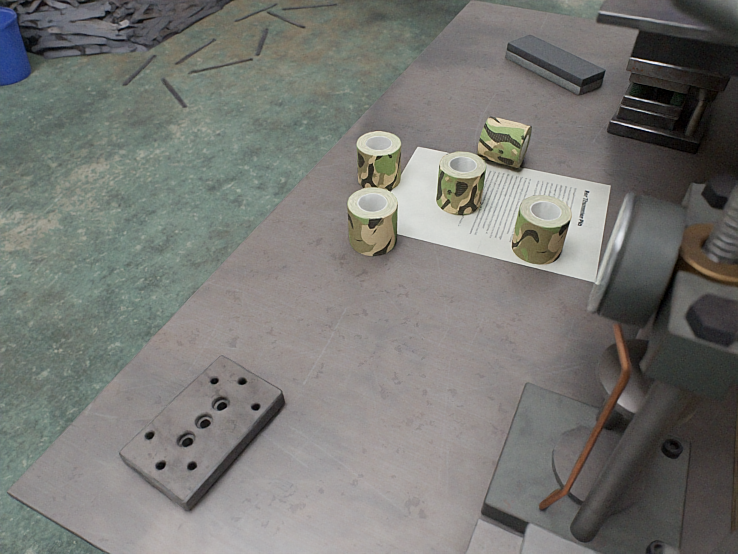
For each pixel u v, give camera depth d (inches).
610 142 29.27
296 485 16.83
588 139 29.49
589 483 15.56
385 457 17.41
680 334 9.06
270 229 24.82
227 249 73.22
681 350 9.24
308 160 86.87
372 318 21.26
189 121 95.08
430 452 17.51
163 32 116.80
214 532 15.91
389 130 30.28
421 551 15.51
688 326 9.15
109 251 73.18
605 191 26.43
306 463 17.30
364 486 16.78
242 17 124.78
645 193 26.31
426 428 18.08
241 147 89.52
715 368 9.17
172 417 17.72
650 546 14.50
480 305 21.65
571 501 15.62
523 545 10.58
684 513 16.15
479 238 24.26
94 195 81.35
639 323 10.60
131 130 93.31
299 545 15.65
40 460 17.45
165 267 71.04
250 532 15.90
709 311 8.95
